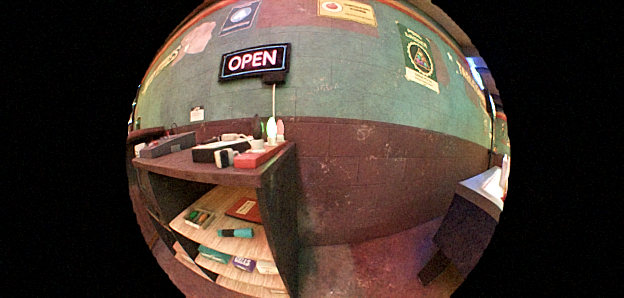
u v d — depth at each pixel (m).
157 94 0.436
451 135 0.774
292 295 0.344
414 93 0.667
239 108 0.617
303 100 0.641
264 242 0.323
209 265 0.313
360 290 0.487
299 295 0.468
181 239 0.268
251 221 0.399
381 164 0.767
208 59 0.497
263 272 0.373
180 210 0.323
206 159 0.221
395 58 0.601
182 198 0.352
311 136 0.691
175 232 0.247
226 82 0.567
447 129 0.755
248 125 0.646
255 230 0.368
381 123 0.703
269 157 0.292
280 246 0.292
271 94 0.617
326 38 0.554
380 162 0.763
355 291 0.486
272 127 0.366
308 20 0.507
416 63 0.609
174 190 0.309
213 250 0.366
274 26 0.500
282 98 0.628
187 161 0.226
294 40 0.544
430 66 0.613
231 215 0.404
